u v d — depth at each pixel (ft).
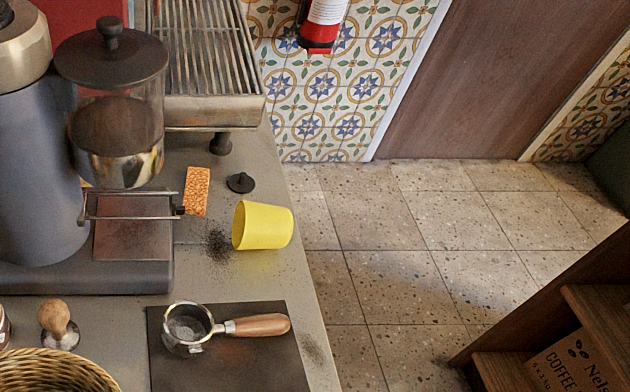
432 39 5.872
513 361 4.905
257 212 2.183
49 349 1.788
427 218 6.719
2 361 1.786
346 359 5.349
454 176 7.274
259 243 2.241
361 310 5.755
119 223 2.230
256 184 2.670
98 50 1.473
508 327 4.514
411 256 6.286
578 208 6.878
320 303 5.810
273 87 6.341
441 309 5.777
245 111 2.475
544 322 4.437
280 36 5.760
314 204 6.865
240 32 2.848
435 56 6.048
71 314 2.129
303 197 6.952
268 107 6.602
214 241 2.403
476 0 5.479
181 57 2.965
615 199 6.963
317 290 5.929
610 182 7.037
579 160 7.479
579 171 7.380
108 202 2.315
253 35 5.746
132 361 1.991
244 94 2.461
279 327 1.969
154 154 1.713
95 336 2.062
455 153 7.394
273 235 2.213
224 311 2.124
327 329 5.586
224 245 2.390
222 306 2.141
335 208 6.820
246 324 1.930
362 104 6.578
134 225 2.223
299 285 2.242
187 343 1.760
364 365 5.306
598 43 5.928
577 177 7.293
